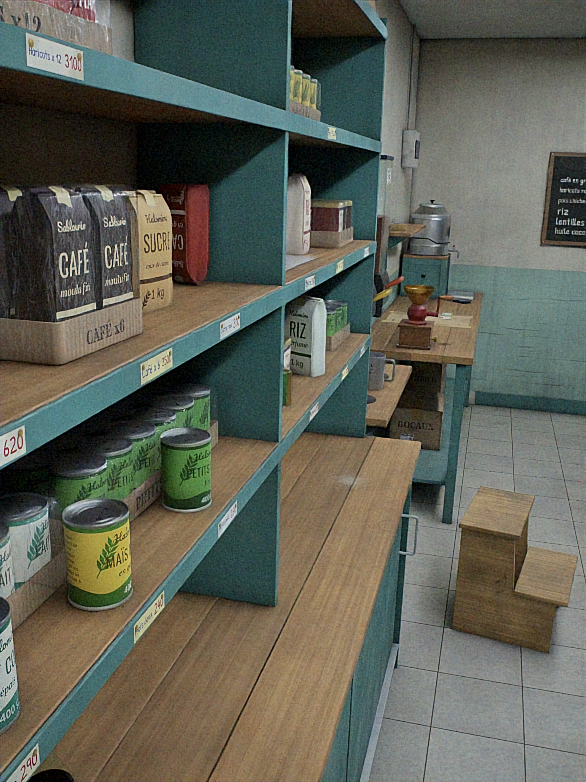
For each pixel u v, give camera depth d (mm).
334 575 1676
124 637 839
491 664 2796
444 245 5405
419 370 5227
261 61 1269
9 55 548
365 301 2435
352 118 2296
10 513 869
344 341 2338
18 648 802
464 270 5790
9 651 676
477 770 2284
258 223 1344
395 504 2048
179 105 847
